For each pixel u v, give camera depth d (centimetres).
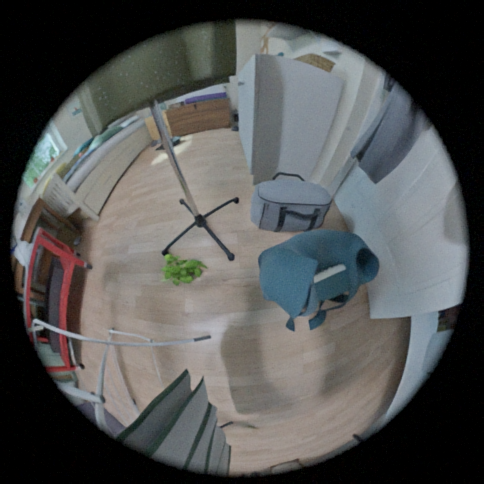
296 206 47.8
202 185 76.6
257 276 53.4
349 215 59.2
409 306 16.8
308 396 27.4
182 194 74.0
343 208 63.5
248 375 36.0
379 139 14.7
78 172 36.0
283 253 30.8
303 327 43.8
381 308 33.7
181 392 14.6
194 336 43.1
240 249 58.3
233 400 29.7
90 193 56.5
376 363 25.7
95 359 25.5
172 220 65.8
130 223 66.8
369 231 45.2
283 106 30.1
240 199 70.5
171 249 58.7
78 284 46.8
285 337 42.6
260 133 43.9
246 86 30.6
